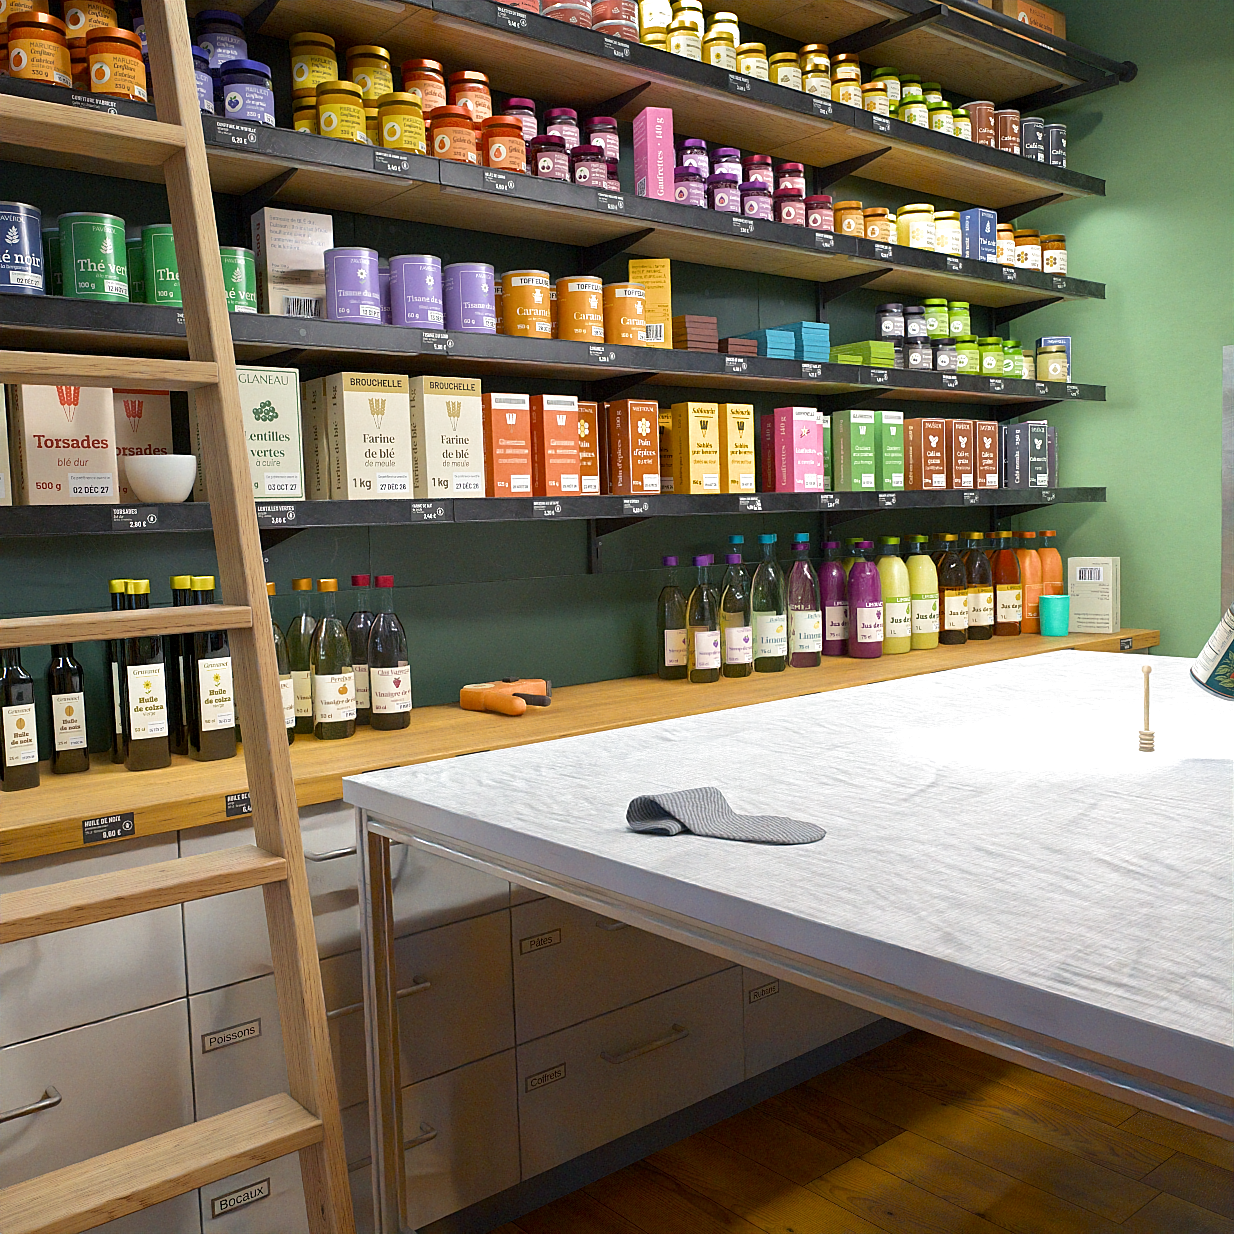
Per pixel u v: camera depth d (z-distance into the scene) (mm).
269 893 1301
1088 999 785
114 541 1854
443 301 2031
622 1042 2026
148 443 1775
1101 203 3184
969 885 1030
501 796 1420
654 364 2167
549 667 2391
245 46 1796
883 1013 921
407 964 1757
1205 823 1202
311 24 1923
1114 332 3183
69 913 1124
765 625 2495
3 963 1412
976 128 2830
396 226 2141
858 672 2488
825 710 1958
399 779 1534
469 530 2261
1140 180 3101
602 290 2180
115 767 1732
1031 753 1567
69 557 1814
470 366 2126
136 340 1720
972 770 1478
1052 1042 813
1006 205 3230
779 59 2401
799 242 2396
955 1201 1990
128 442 1756
